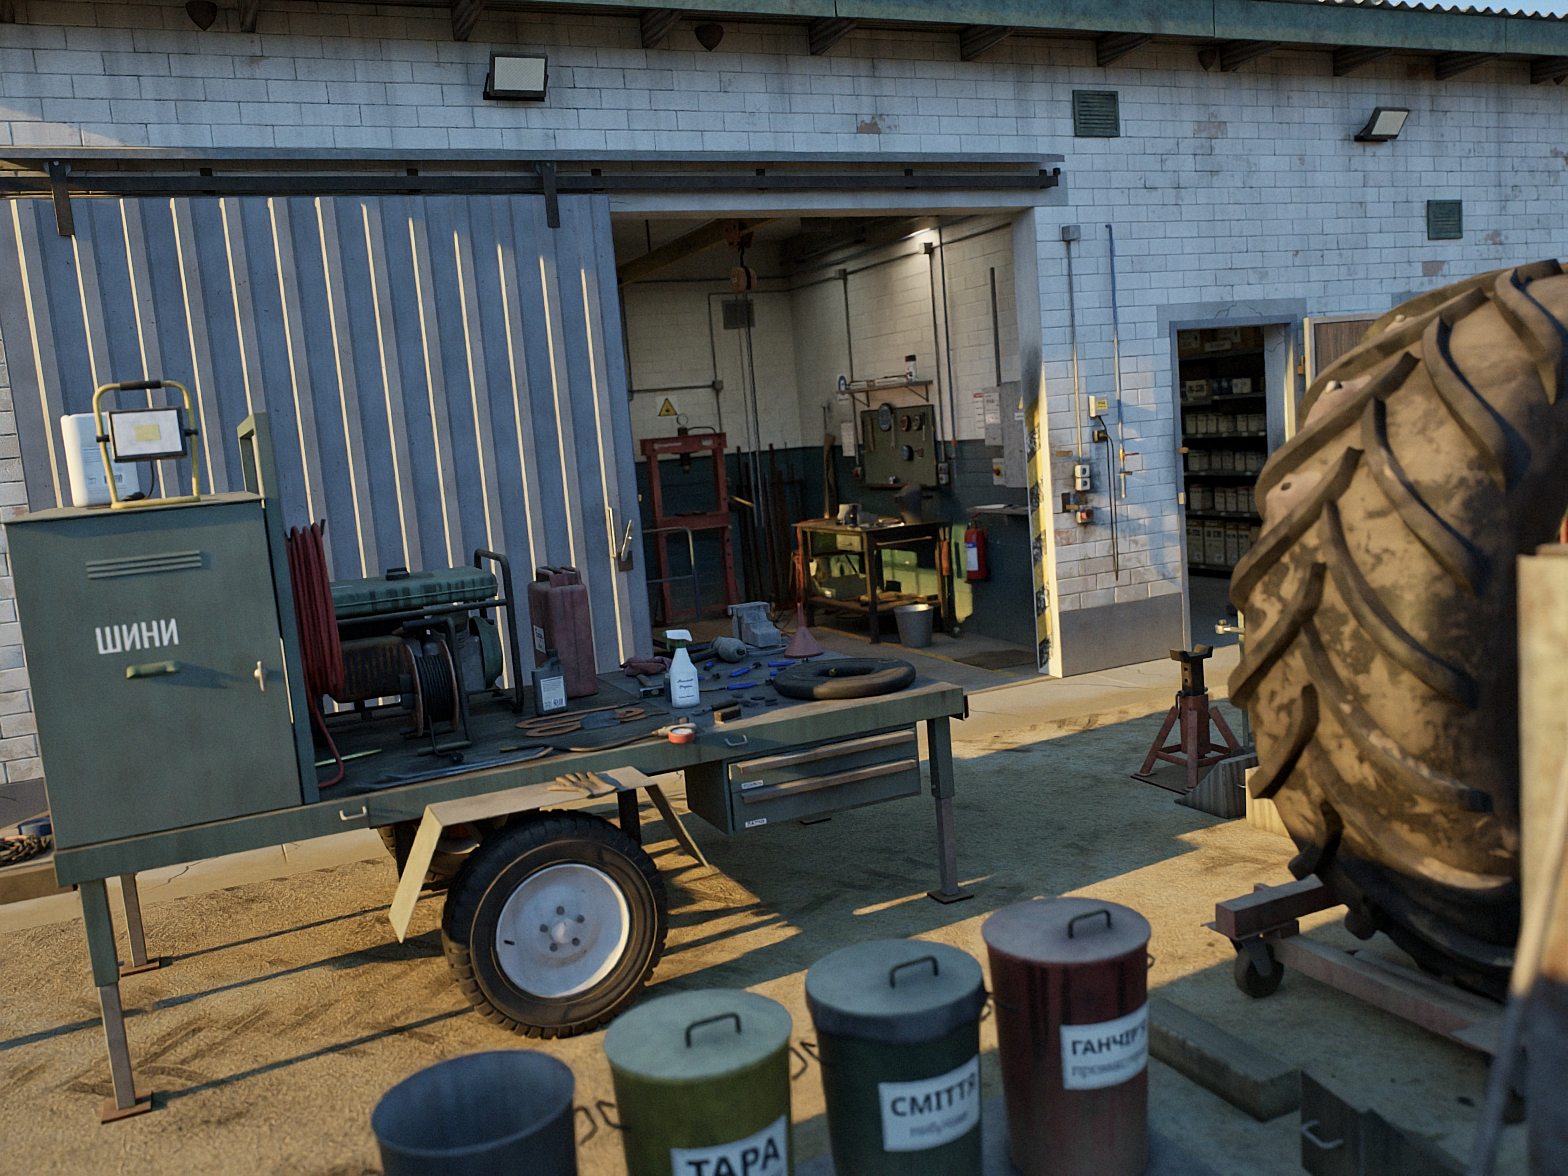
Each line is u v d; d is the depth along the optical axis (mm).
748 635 5388
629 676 5125
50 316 5561
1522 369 2834
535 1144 2252
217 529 3449
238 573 3479
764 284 11886
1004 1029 2851
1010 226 8762
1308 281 8589
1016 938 2816
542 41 6428
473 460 6355
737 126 6877
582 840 3676
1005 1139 3027
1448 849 2847
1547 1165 1987
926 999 2564
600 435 6589
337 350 6044
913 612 9401
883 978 2642
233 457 5914
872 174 7222
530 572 6515
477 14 5967
